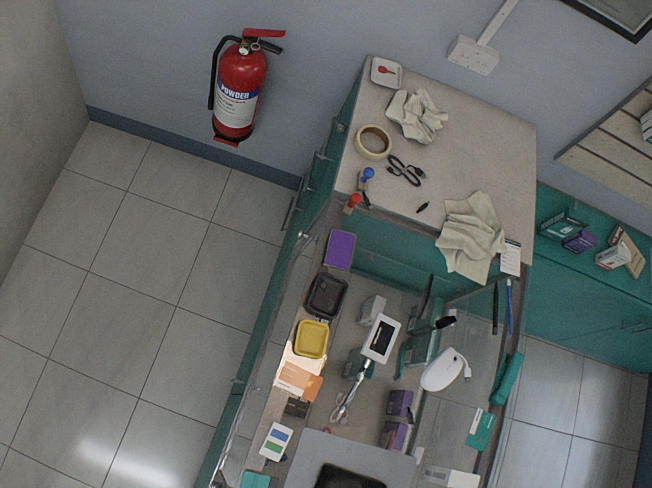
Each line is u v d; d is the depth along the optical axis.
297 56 1.343
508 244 1.004
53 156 1.972
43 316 1.852
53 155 1.968
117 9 1.436
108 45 1.630
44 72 1.635
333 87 1.403
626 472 1.553
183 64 1.582
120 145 2.168
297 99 1.524
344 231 1.002
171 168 2.127
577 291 1.294
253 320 1.869
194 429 1.698
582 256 1.242
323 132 1.631
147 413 1.717
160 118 1.968
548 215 1.295
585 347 1.667
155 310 1.877
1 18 1.265
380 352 0.896
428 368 0.871
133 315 1.866
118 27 1.518
